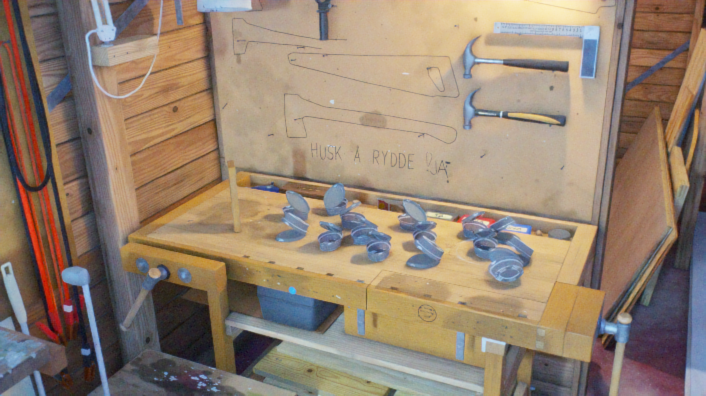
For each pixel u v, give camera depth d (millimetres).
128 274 2271
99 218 2223
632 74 4757
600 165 2125
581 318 1686
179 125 2547
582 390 2448
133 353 2400
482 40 2150
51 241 1935
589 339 1617
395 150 2423
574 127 2122
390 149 2430
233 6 2082
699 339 2881
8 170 1785
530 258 1950
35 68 1815
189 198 2663
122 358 2438
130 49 2032
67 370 2047
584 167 2153
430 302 1776
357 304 1884
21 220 1844
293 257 2025
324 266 1969
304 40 2424
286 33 2445
